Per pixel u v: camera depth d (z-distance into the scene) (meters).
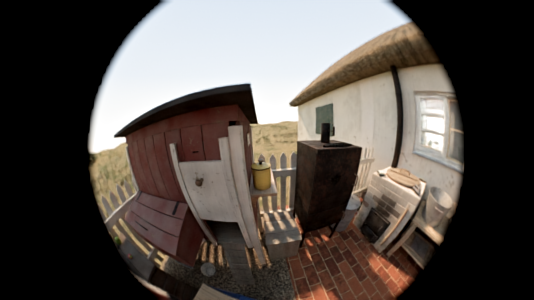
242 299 0.215
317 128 3.162
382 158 1.105
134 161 0.284
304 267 0.605
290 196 1.153
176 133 0.334
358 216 0.957
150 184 0.349
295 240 0.644
